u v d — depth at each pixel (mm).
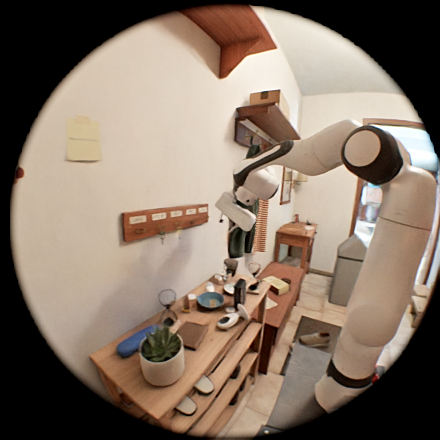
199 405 607
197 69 778
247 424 908
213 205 1045
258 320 1091
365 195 8215
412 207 298
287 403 450
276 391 1137
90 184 497
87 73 421
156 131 661
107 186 541
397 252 319
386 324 287
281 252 2731
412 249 304
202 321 731
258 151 1217
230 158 1133
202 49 779
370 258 366
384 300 308
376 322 295
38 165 377
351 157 343
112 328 604
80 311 505
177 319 732
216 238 1121
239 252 1271
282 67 1760
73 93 408
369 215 8249
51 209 419
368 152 314
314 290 2471
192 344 593
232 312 788
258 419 941
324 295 2350
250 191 705
